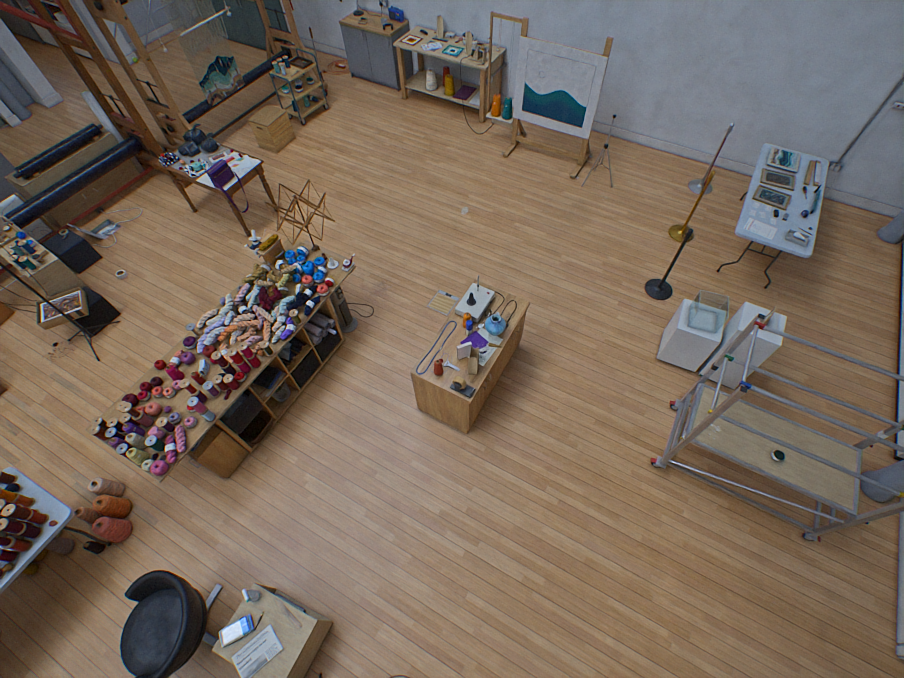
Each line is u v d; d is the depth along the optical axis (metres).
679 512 4.003
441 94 7.354
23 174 5.384
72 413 4.559
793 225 4.910
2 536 3.078
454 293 5.373
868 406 4.546
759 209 5.052
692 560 3.793
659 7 5.587
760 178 5.344
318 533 3.927
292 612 3.219
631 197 6.284
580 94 5.835
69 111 7.543
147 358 4.907
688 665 3.404
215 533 3.932
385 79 7.738
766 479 4.156
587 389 4.670
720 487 3.923
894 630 3.516
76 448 4.359
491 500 4.069
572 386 4.690
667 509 4.018
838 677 3.359
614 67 6.338
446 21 7.012
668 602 3.628
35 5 4.968
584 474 4.192
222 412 3.686
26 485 3.433
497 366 4.289
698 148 6.596
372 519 3.987
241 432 3.996
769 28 5.233
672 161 6.715
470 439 4.383
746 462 3.600
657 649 3.459
